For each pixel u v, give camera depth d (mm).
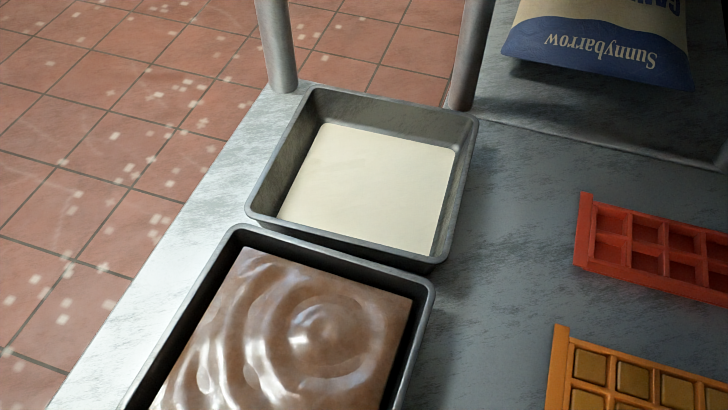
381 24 1169
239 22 1174
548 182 607
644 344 488
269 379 430
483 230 566
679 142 782
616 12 824
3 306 753
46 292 766
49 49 1116
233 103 1012
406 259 504
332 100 642
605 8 826
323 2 1222
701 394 441
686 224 547
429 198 587
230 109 1002
